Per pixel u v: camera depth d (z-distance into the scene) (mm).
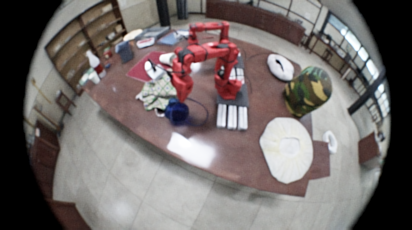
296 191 337
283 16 2381
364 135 1120
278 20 2479
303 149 417
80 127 1261
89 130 1253
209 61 712
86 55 1433
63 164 819
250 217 843
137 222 746
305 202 819
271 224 758
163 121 501
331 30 1634
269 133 465
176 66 285
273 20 2577
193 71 660
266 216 825
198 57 265
